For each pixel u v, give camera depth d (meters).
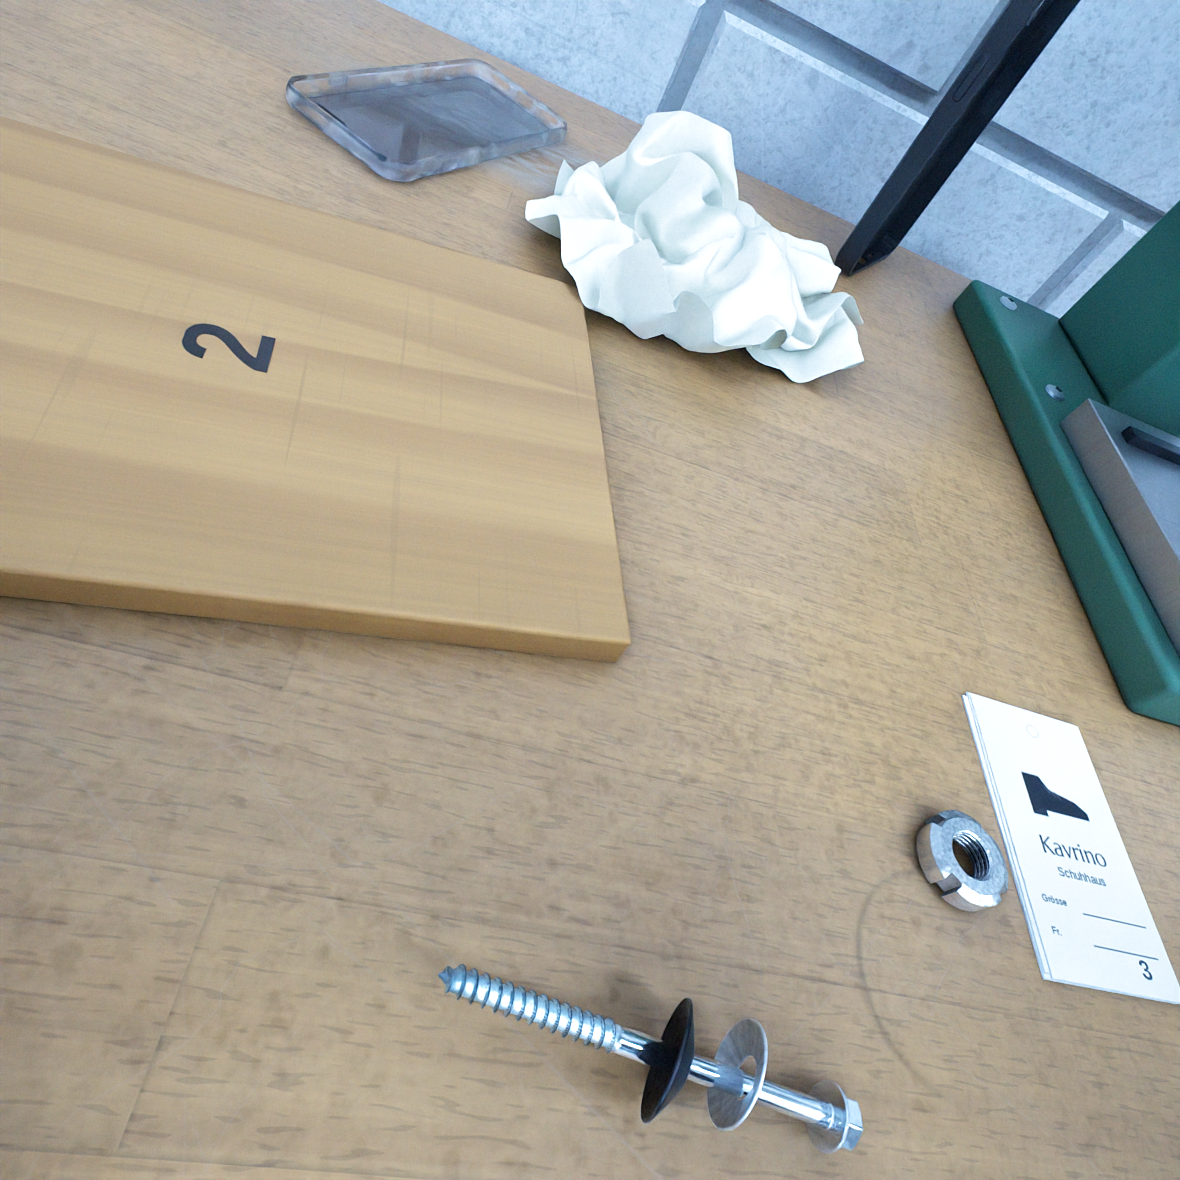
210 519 0.180
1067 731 0.272
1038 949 0.212
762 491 0.289
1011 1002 0.200
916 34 0.446
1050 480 0.363
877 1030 0.181
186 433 0.192
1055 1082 0.191
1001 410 0.409
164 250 0.227
